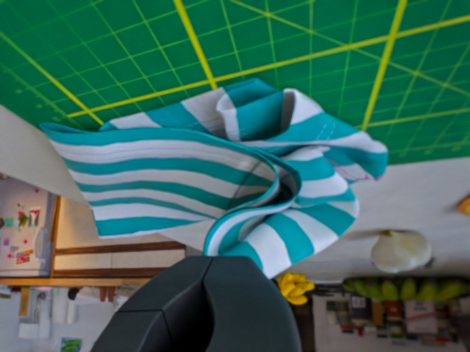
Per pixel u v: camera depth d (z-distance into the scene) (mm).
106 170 171
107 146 147
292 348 90
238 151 142
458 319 1264
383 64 100
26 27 92
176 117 132
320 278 887
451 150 152
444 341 1486
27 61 105
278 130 133
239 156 147
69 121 140
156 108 128
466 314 1315
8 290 2599
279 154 156
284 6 82
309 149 142
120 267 1885
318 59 99
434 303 1484
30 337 2670
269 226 178
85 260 2027
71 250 2118
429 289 669
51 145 168
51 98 124
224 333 100
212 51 98
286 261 176
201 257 151
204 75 108
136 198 229
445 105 119
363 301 1532
